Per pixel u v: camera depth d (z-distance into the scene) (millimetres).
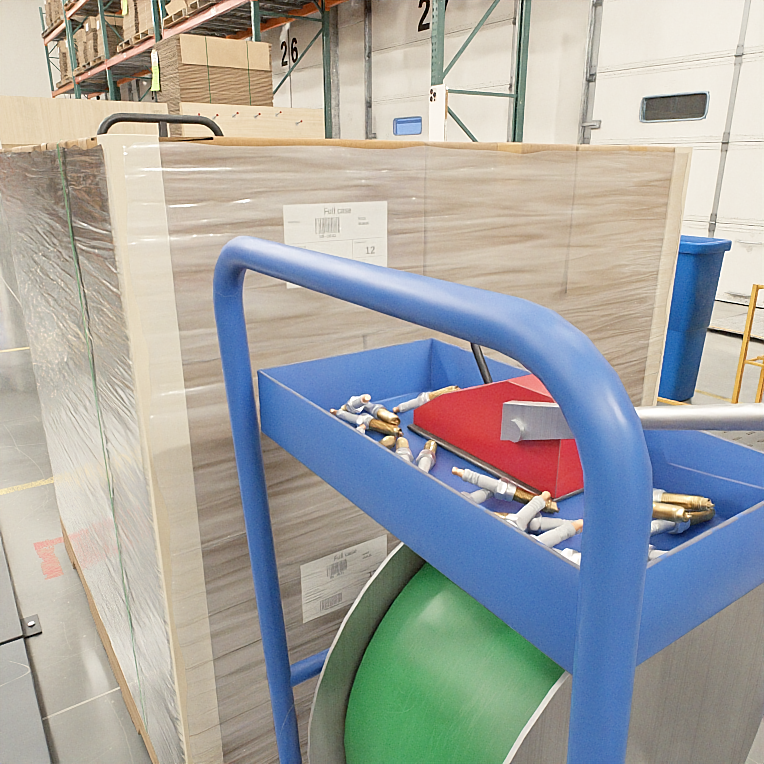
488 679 524
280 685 697
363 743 602
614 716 275
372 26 8551
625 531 242
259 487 615
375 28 8507
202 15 9370
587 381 240
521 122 6195
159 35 11218
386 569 612
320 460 505
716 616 577
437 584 608
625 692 272
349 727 621
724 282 5312
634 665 273
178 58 6905
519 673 513
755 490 426
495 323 268
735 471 435
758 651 660
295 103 10600
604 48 5825
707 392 3269
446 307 293
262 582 649
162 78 7371
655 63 5460
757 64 4815
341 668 614
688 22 5174
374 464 436
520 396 475
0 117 3898
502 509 461
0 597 1620
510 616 346
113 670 1463
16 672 1356
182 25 10073
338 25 9203
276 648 680
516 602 340
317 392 622
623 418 237
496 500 474
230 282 533
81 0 14881
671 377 3071
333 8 9225
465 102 7389
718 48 5022
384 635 609
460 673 541
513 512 458
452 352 661
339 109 9655
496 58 6891
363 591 605
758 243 4994
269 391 565
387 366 661
